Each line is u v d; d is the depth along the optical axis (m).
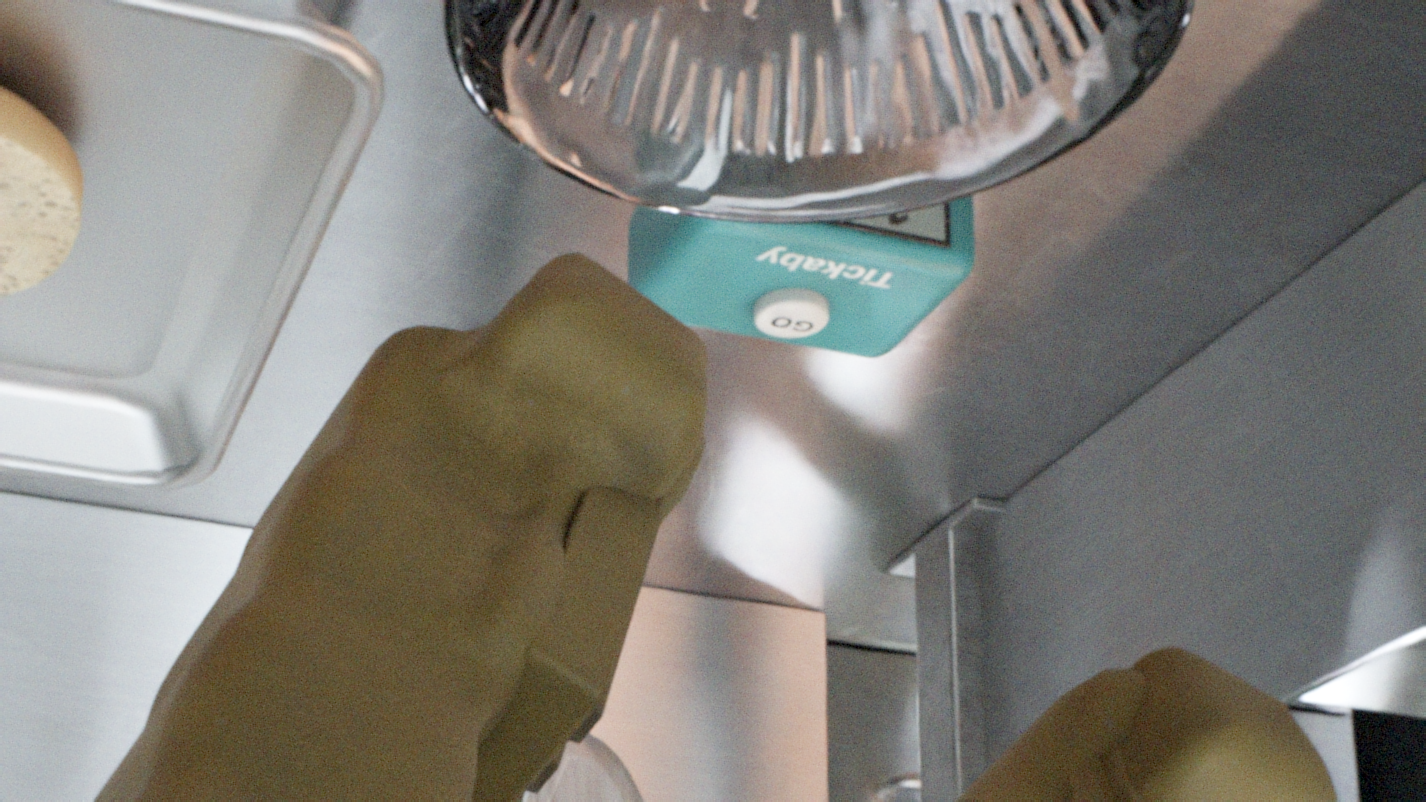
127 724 0.759
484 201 0.593
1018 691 0.736
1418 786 2.686
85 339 0.664
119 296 0.641
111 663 0.763
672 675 0.827
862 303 0.577
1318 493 0.602
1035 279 0.625
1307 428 0.609
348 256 0.620
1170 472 0.668
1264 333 0.632
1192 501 0.656
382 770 0.127
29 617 0.758
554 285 0.158
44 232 0.569
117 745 0.756
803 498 0.761
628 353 0.157
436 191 0.589
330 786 0.124
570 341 0.156
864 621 0.863
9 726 0.747
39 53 0.535
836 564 0.813
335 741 0.126
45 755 0.748
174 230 0.607
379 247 0.615
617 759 0.772
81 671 0.759
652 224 0.573
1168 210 0.592
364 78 0.500
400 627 0.138
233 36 0.527
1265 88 0.541
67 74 0.543
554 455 0.157
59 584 0.764
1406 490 0.569
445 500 0.149
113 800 0.126
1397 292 0.581
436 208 0.597
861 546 0.797
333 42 0.490
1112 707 0.178
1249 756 0.172
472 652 0.140
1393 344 0.580
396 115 0.558
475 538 0.147
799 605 0.849
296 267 0.575
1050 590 0.724
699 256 0.557
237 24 0.483
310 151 0.543
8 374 0.683
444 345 0.161
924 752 0.769
